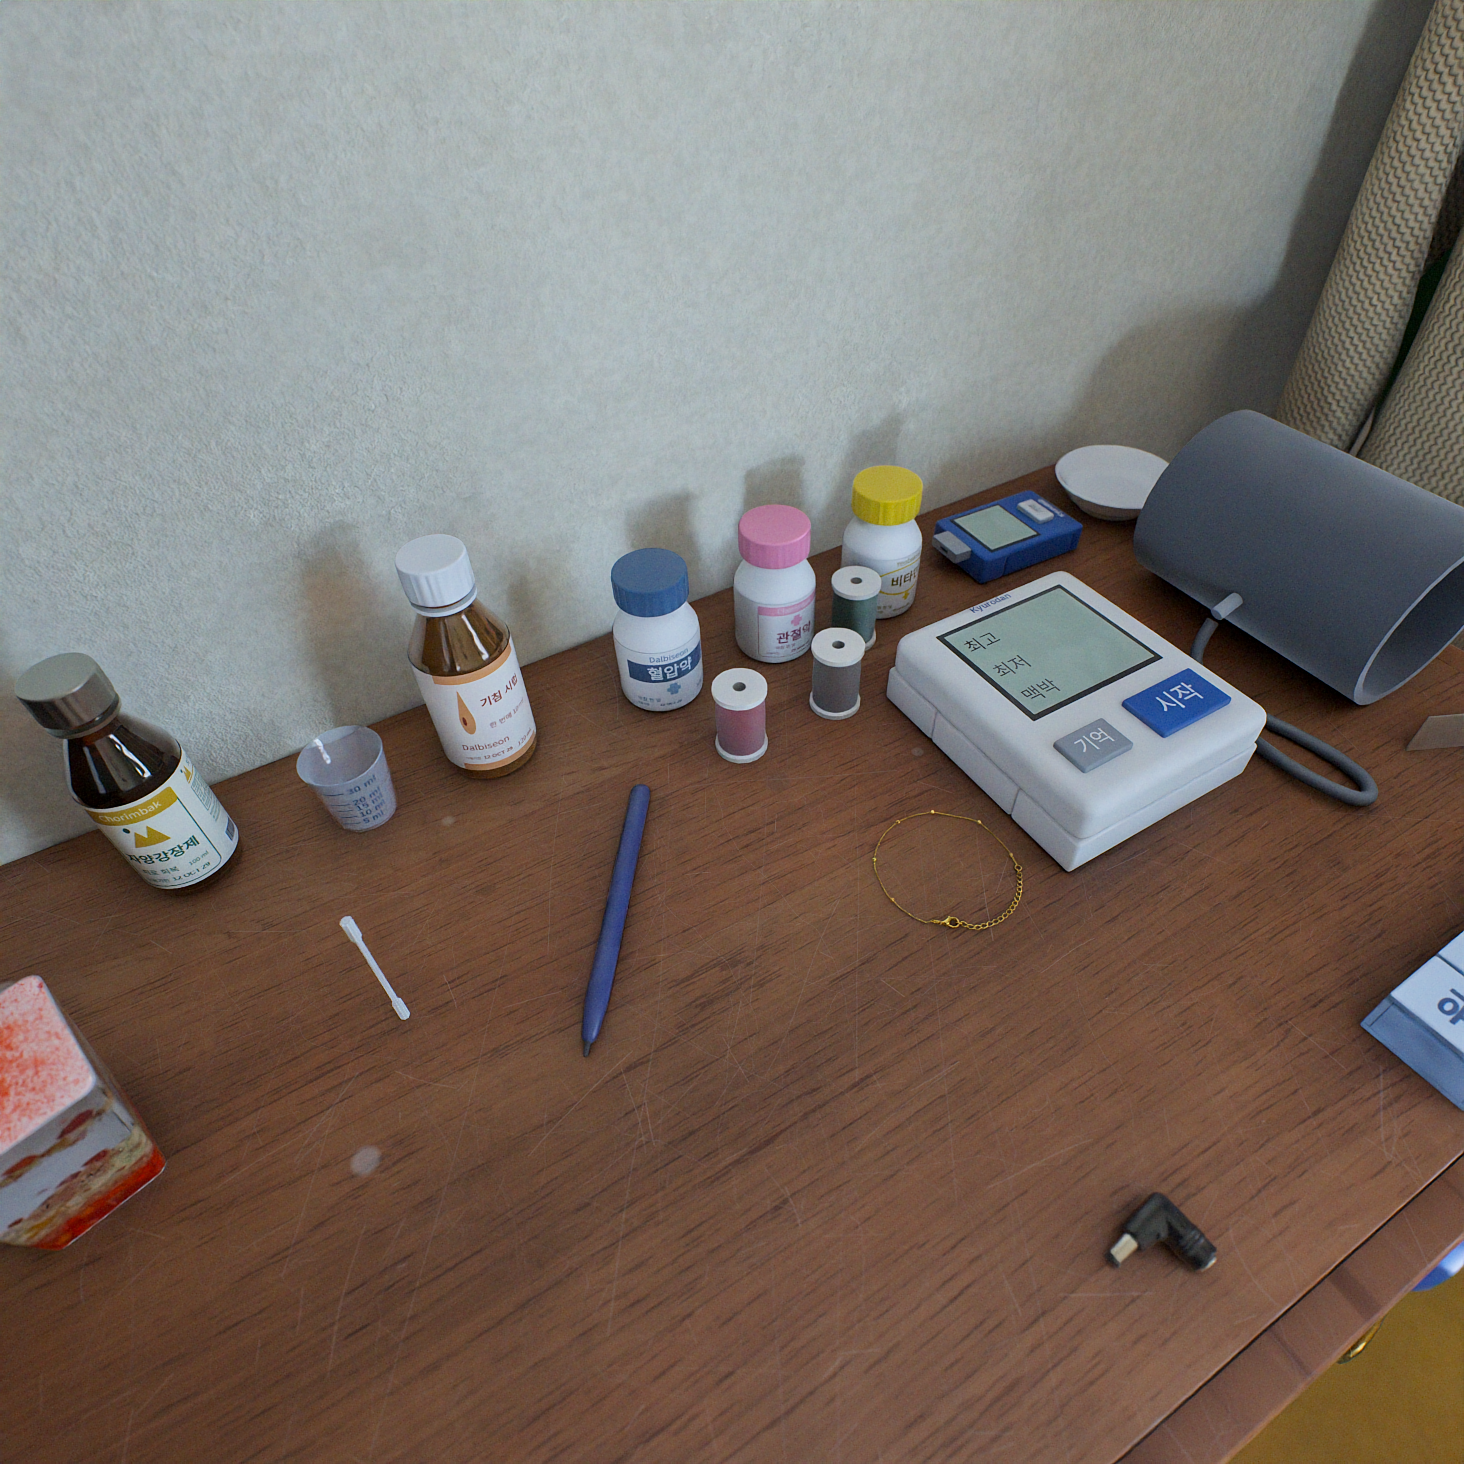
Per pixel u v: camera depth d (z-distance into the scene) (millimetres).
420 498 444
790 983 388
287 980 398
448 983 394
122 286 335
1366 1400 1038
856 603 510
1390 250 562
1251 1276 307
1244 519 480
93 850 452
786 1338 299
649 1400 289
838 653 471
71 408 350
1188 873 420
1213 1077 354
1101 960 391
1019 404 620
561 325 427
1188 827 438
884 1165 336
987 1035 369
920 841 438
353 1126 353
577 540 506
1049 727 424
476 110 357
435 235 377
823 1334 300
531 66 358
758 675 462
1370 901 406
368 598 463
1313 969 384
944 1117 347
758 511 495
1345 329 601
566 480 479
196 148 322
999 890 417
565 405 453
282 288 361
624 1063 366
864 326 515
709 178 420
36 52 288
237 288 353
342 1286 315
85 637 405
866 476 516
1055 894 414
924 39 431
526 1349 300
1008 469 657
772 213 446
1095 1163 334
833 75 419
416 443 426
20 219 310
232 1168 343
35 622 390
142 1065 373
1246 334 702
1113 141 524
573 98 372
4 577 374
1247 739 431
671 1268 315
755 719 459
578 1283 313
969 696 441
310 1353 301
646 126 392
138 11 294
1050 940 398
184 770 400
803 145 433
